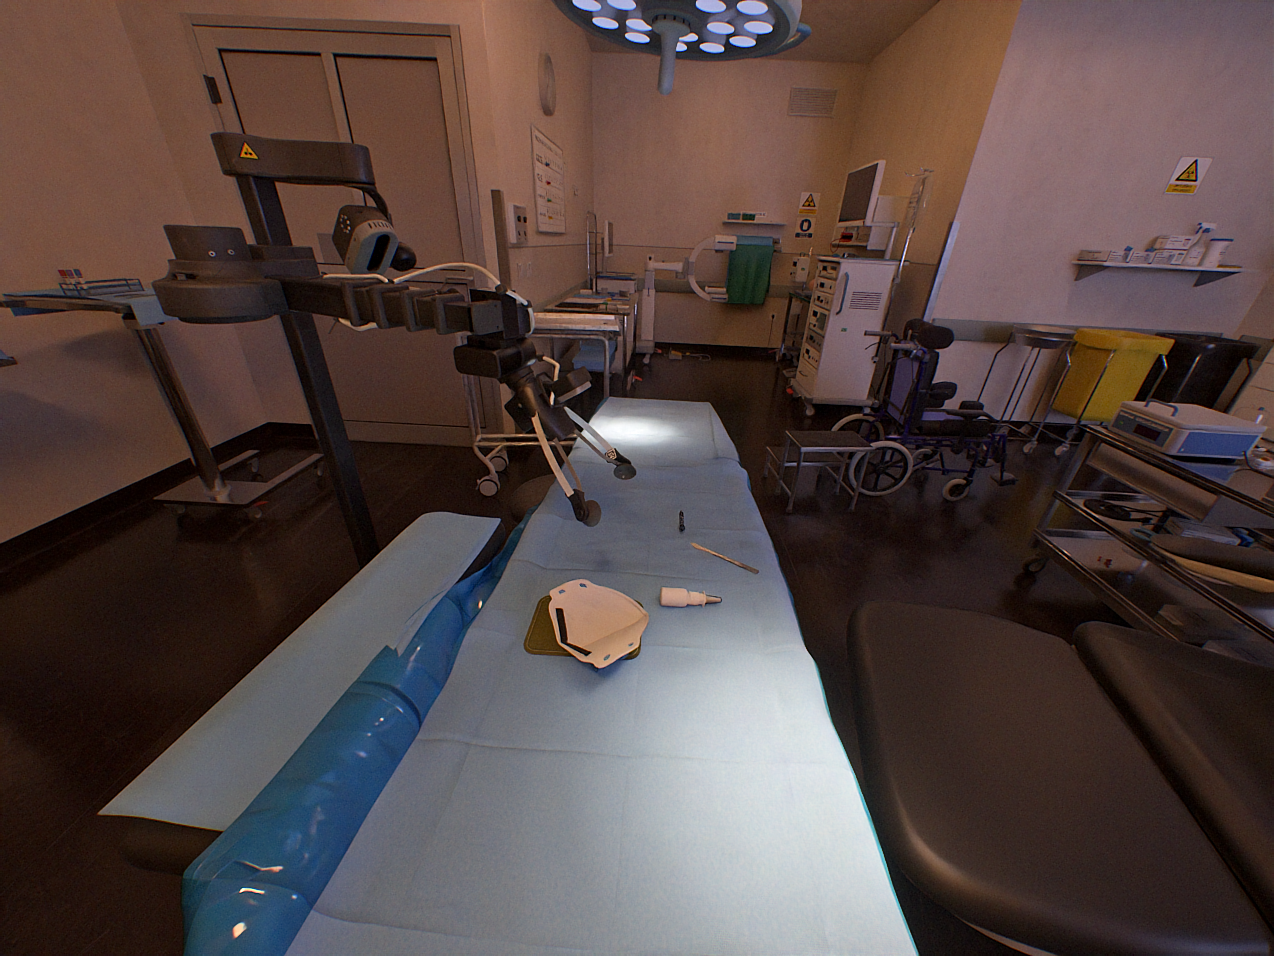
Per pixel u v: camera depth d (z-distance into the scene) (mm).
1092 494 1937
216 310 587
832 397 3773
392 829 458
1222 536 1603
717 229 5347
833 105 4767
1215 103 2757
